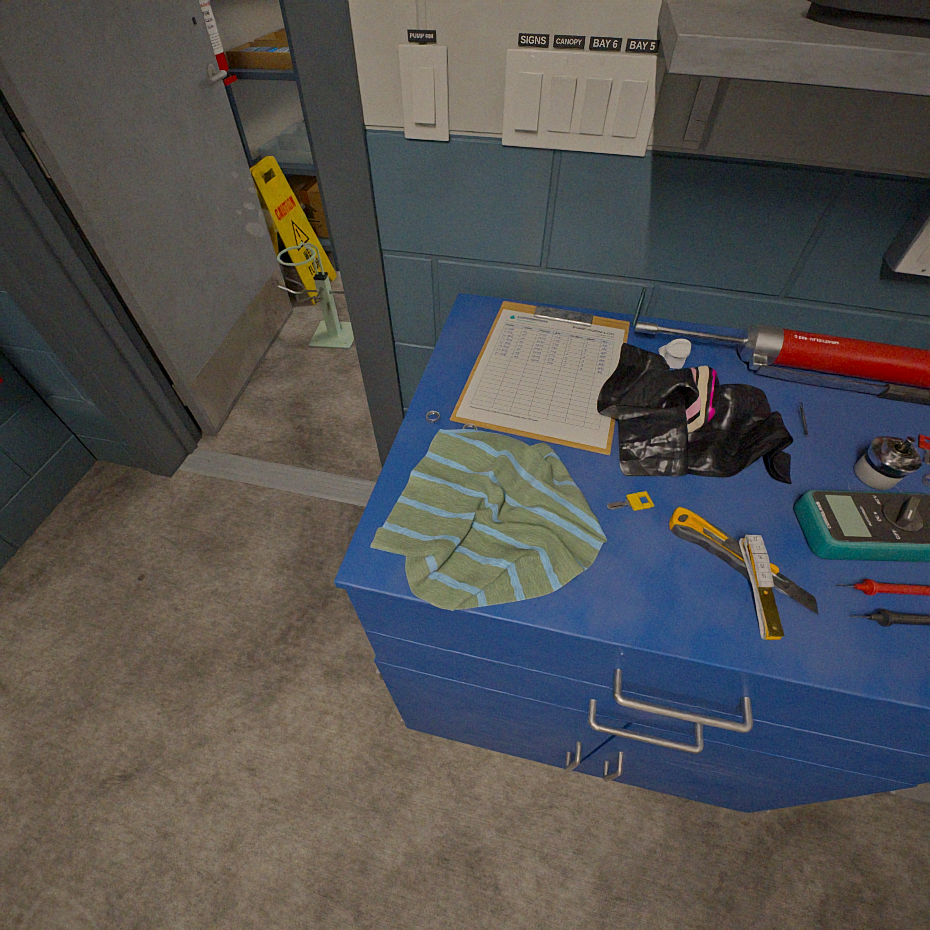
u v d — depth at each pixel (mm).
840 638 489
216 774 1182
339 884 1048
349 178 792
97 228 1260
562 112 657
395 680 820
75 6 1109
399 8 616
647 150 679
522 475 617
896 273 717
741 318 831
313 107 720
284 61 2009
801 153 635
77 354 1330
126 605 1462
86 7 1137
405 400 1186
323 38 650
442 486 603
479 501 588
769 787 818
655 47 586
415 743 1225
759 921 997
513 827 1112
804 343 713
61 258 1225
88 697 1294
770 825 1104
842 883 1032
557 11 584
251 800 1147
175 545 1594
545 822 1117
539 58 619
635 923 1001
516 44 618
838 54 362
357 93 694
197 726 1250
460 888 1042
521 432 669
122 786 1163
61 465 1689
